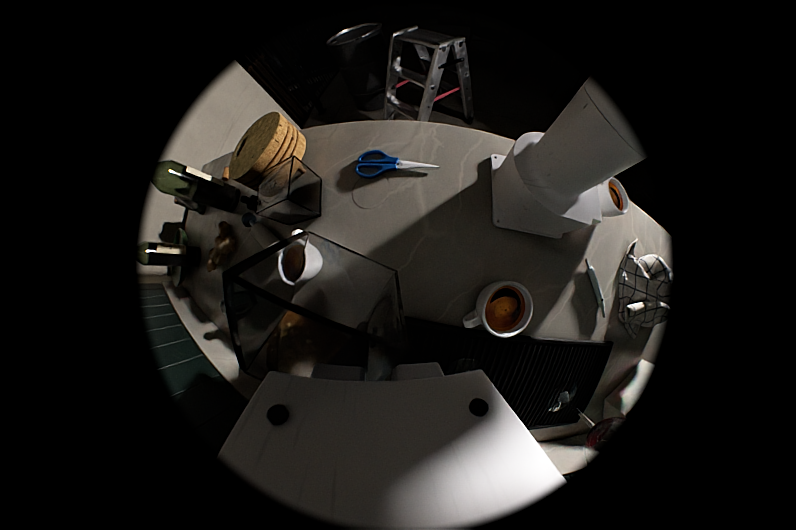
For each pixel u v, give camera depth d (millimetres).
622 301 164
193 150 356
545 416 179
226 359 229
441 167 228
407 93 1202
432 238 227
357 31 536
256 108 577
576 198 126
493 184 210
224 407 136
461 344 214
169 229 361
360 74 822
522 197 155
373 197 241
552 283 199
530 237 206
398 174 237
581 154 75
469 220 220
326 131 262
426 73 795
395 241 234
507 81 1034
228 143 531
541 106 994
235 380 196
